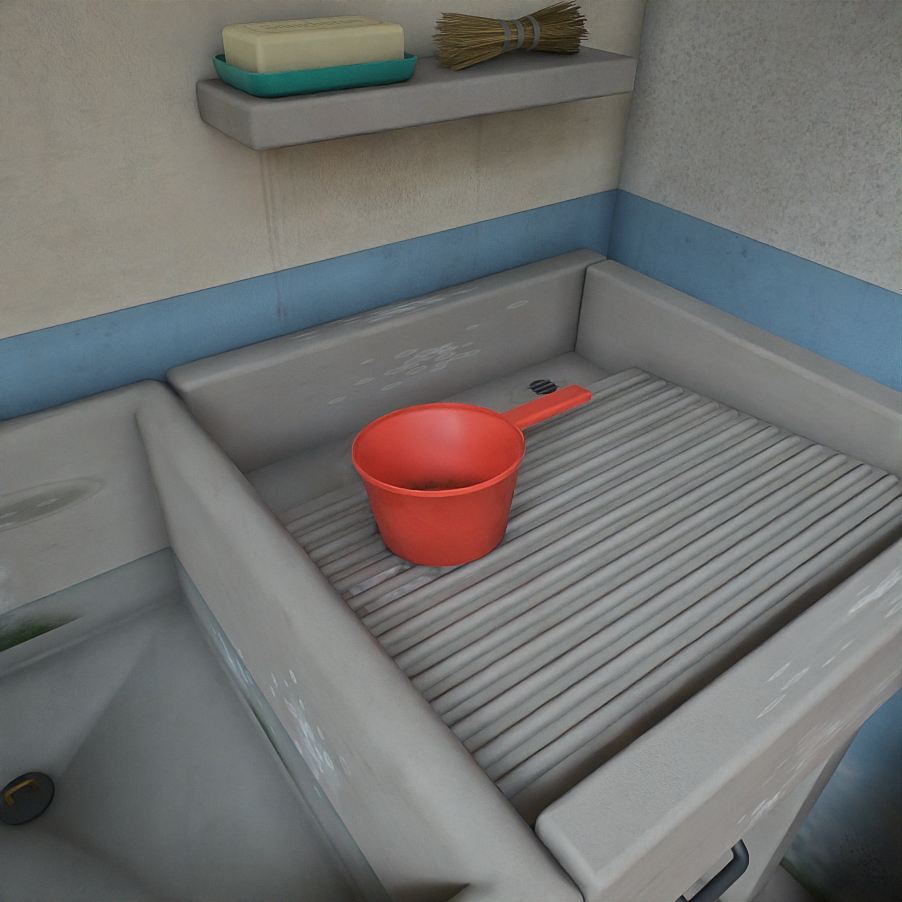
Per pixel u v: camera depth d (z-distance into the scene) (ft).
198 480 2.100
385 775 1.493
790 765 1.756
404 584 2.130
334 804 1.973
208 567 2.281
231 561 1.983
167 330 2.490
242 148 2.341
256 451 2.754
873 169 2.535
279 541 1.890
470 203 2.981
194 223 2.369
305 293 2.734
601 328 3.362
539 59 2.542
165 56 2.089
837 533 2.238
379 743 1.492
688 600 2.027
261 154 2.386
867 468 2.492
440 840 1.354
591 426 2.805
